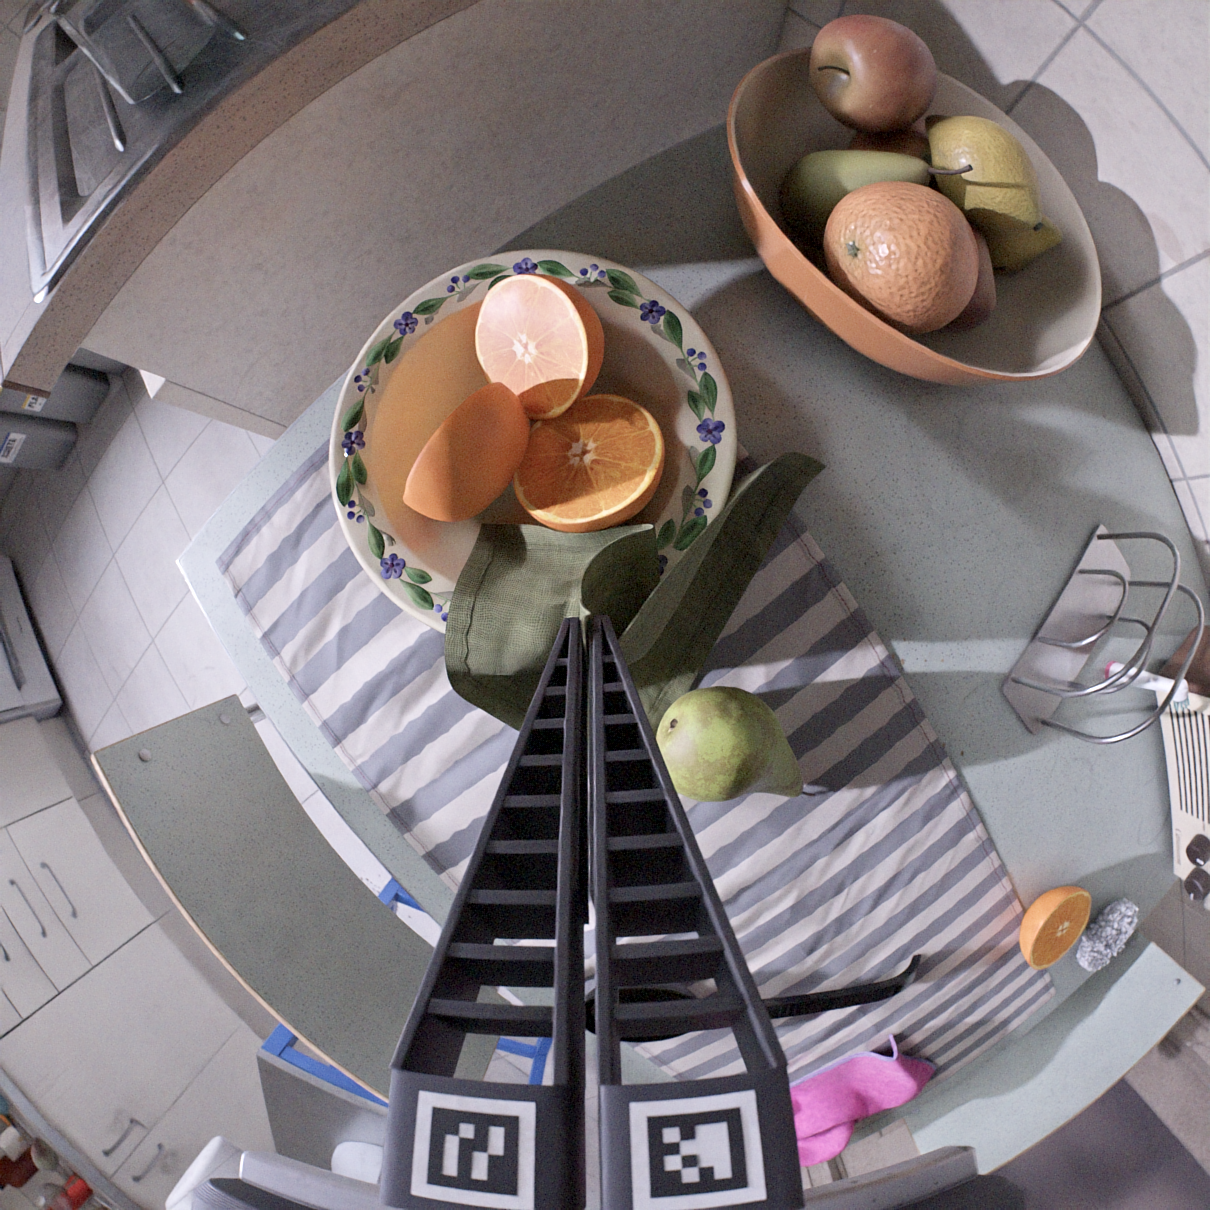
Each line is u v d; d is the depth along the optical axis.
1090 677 0.269
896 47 0.129
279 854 0.345
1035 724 0.269
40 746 0.958
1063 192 0.172
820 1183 0.644
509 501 0.270
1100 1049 0.272
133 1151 0.419
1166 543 0.192
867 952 0.287
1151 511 0.258
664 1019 0.060
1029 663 0.267
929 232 0.148
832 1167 0.684
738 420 0.273
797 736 0.280
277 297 0.269
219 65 0.122
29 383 0.157
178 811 0.282
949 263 0.153
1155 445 0.257
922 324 0.182
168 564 1.082
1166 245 0.151
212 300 0.229
